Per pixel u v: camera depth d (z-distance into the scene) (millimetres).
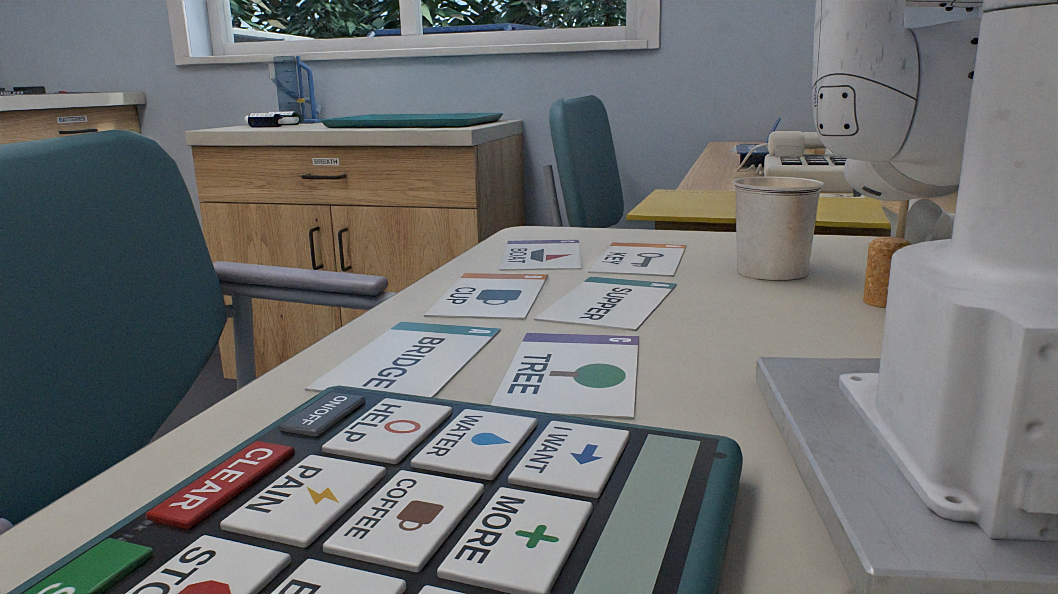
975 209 294
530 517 262
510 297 606
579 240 821
